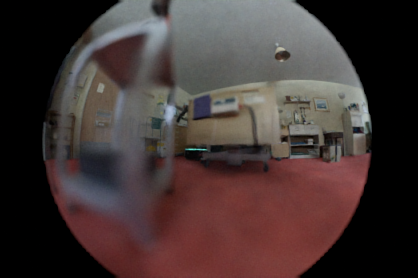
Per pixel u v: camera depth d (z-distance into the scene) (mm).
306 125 1942
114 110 1678
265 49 1570
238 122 1045
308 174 756
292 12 445
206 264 143
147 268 98
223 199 532
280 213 325
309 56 1229
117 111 558
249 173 1100
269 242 189
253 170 1237
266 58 1838
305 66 1604
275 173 999
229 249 194
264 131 918
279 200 438
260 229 261
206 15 954
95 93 1232
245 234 250
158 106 2562
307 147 2144
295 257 93
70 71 534
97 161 231
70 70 540
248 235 243
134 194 176
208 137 1198
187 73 2689
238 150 1268
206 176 1022
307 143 1987
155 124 2131
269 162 1813
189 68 2469
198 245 214
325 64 1138
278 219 290
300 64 1622
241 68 2385
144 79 193
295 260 84
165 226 286
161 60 431
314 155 1804
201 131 1247
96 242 91
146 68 195
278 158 1919
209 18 1018
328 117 1793
